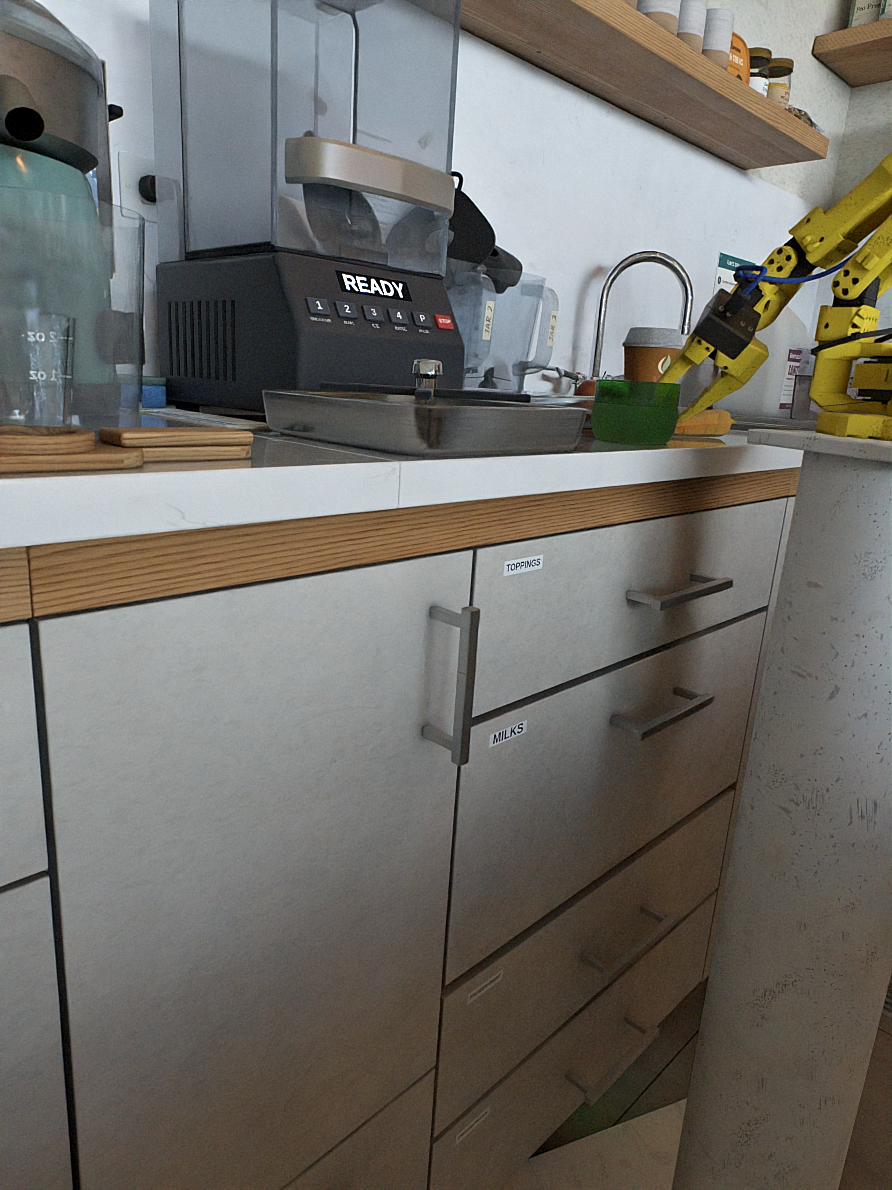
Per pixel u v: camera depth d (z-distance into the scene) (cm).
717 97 144.7
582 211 152.2
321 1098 61.8
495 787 68.9
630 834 90.5
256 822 50.6
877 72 211.4
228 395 77.9
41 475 35.5
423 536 55.3
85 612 39.8
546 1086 90.0
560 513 66.3
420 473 50.9
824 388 67.1
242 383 75.8
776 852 68.8
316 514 45.9
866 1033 71.0
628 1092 112.8
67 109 53.6
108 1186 49.0
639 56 128.7
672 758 93.8
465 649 55.3
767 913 70.3
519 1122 87.3
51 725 39.7
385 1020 65.4
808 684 64.7
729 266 196.0
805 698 65.1
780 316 170.0
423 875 64.5
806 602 64.4
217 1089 53.7
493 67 128.4
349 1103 64.5
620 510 72.9
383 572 53.4
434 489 52.2
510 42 126.3
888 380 62.2
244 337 74.4
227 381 77.7
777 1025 71.3
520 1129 87.8
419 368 62.5
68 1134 46.1
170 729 44.6
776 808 68.5
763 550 98.7
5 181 51.2
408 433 52.3
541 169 141.6
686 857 104.2
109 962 45.3
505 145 134.2
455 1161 79.1
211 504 40.9
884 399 64.0
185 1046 50.8
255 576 46.2
